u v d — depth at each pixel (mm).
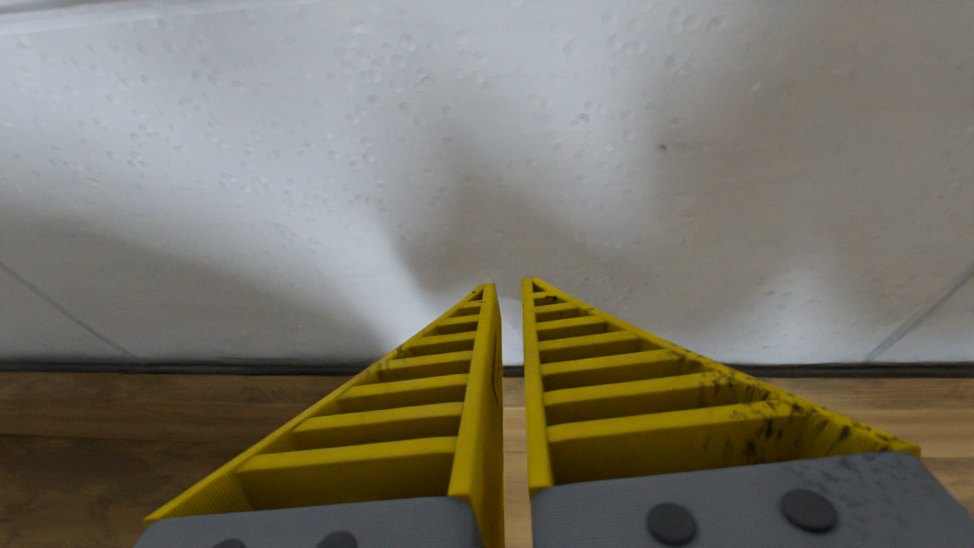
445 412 69
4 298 239
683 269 190
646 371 74
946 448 253
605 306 214
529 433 61
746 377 65
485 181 159
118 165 162
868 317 210
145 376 270
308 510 55
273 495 66
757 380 64
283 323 243
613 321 88
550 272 197
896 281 189
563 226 174
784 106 131
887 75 122
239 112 142
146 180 167
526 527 268
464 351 86
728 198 159
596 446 60
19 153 159
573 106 135
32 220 188
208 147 153
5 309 248
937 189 151
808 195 156
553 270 195
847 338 225
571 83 129
